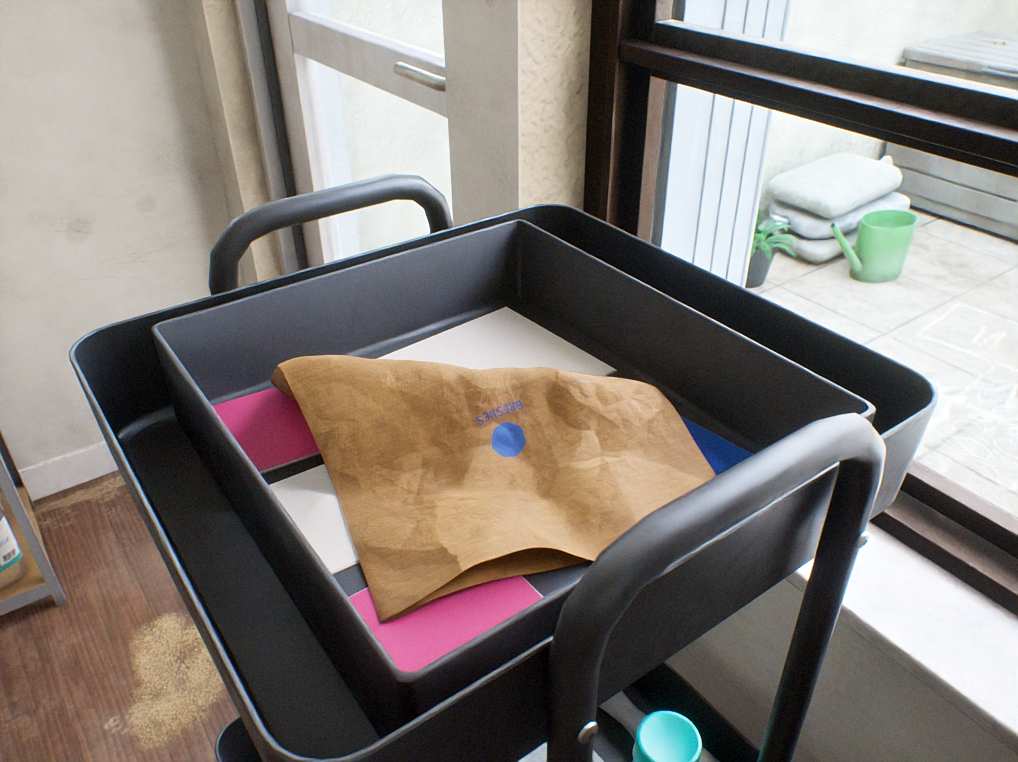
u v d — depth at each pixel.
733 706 0.866
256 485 0.401
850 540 0.408
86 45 1.539
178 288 1.858
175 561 0.354
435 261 0.636
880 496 0.466
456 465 0.501
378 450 0.492
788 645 0.760
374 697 0.343
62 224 1.654
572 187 0.917
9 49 1.471
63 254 1.681
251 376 0.585
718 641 0.849
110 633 1.557
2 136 1.525
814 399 0.477
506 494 0.484
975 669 0.611
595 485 0.477
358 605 0.421
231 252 0.558
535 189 0.886
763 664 0.800
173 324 0.533
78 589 1.649
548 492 0.488
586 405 0.511
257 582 0.442
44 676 1.477
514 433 0.512
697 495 0.313
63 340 1.759
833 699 0.734
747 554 0.391
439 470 0.499
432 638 0.404
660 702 0.837
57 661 1.504
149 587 1.652
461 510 0.465
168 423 0.564
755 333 0.564
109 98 1.602
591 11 0.822
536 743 0.355
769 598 0.760
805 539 0.428
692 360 0.552
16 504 1.466
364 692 0.356
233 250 0.558
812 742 0.778
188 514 0.487
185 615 1.592
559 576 0.439
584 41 0.836
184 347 0.545
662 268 0.621
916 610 0.658
